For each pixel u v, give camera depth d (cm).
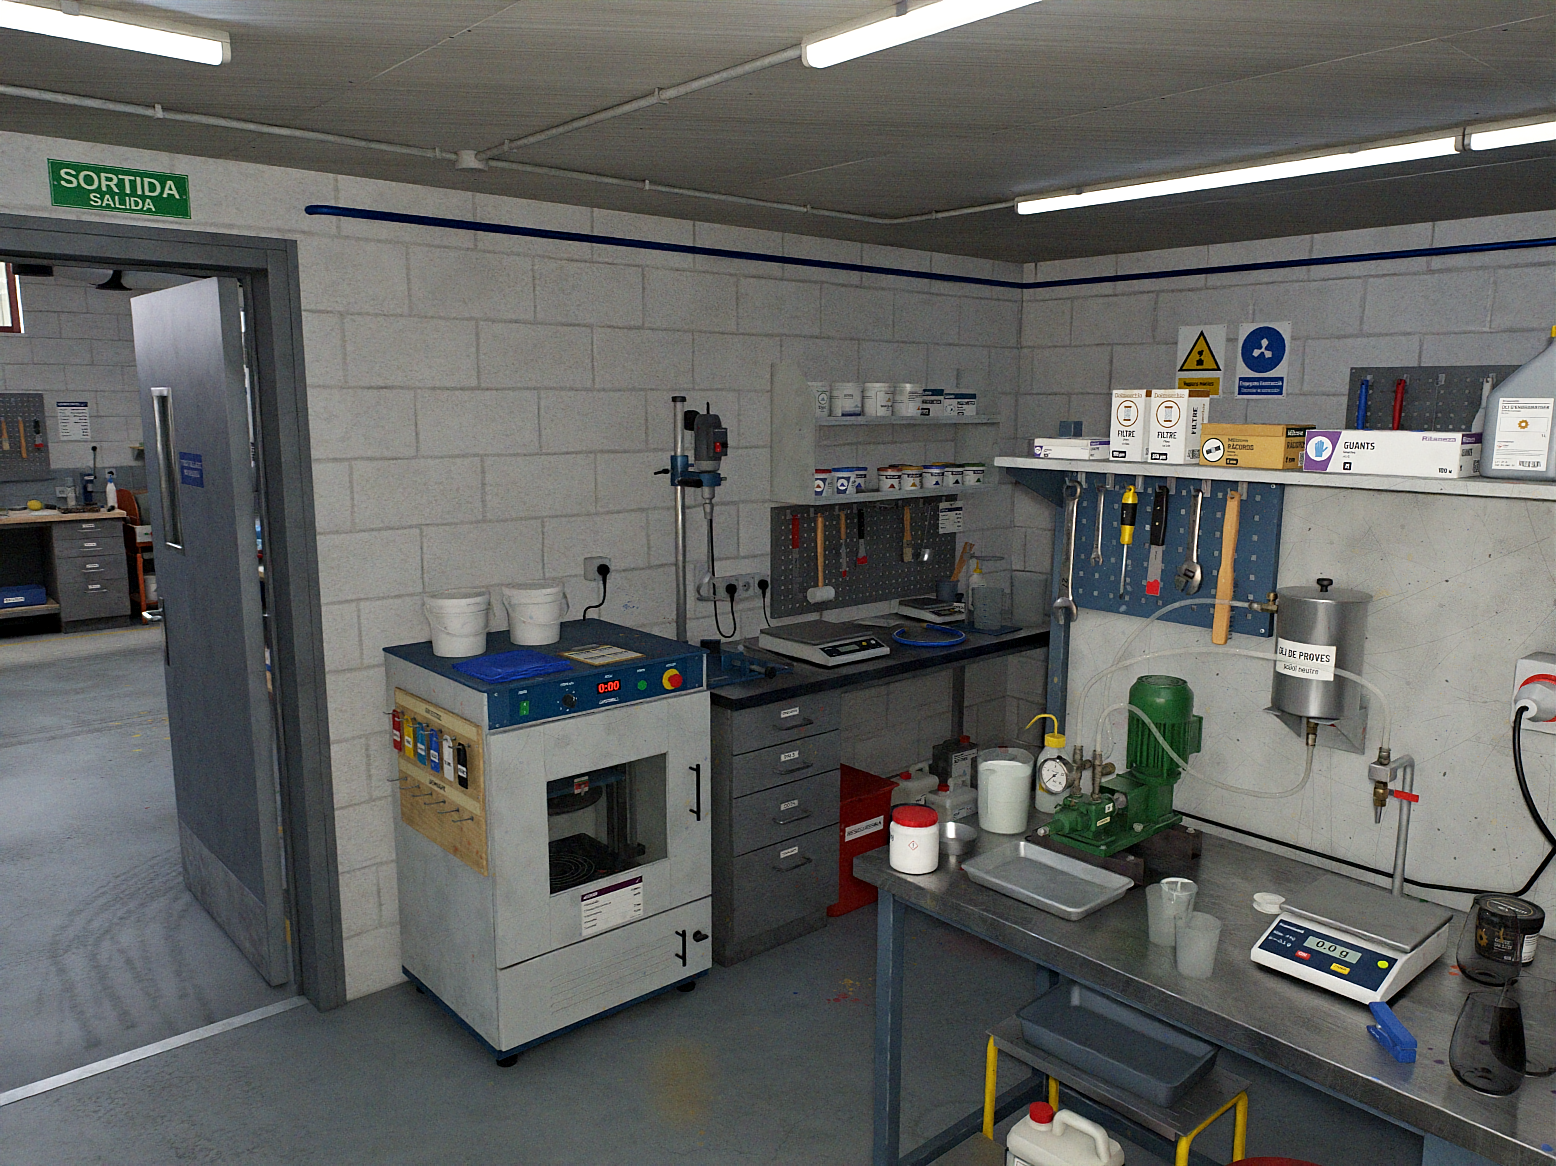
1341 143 262.6
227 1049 313.2
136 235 275.3
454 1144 274.0
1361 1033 159.9
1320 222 379.7
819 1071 304.3
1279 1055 158.5
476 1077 300.9
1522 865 190.1
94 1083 297.5
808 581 436.9
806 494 406.3
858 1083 299.1
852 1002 339.1
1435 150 250.2
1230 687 225.7
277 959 344.9
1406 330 387.3
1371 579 203.3
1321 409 411.4
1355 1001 168.4
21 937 377.2
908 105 230.1
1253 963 179.6
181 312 339.0
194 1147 272.4
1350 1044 157.1
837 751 372.6
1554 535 181.5
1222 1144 275.3
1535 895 189.1
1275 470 191.1
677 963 334.3
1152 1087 214.7
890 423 424.1
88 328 892.5
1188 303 445.1
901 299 453.5
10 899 405.5
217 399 321.4
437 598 312.5
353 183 308.4
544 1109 287.6
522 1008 300.6
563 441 361.2
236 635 332.7
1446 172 295.5
